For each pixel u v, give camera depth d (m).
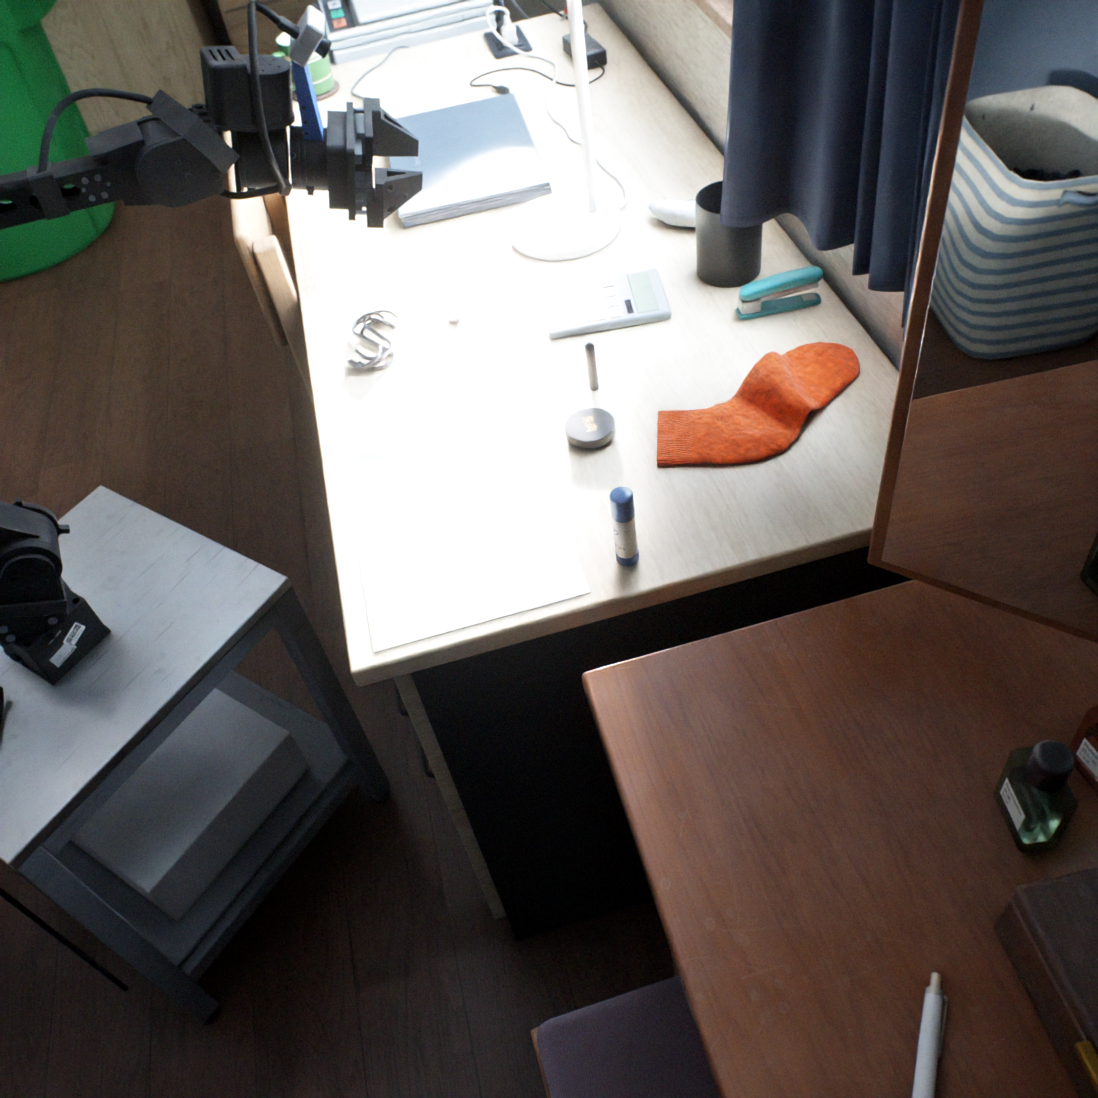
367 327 1.255
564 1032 0.949
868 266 0.939
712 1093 0.898
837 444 1.027
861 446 1.020
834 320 1.162
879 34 0.774
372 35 1.942
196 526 2.138
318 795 1.491
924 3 0.725
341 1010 1.424
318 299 1.340
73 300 2.833
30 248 2.903
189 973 1.351
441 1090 1.336
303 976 1.463
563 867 1.322
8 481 2.327
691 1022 0.940
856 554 0.985
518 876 1.310
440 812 1.610
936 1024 0.629
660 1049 0.928
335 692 1.408
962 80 0.524
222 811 1.382
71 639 1.173
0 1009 1.492
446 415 1.142
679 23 1.518
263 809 1.460
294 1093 1.359
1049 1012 0.616
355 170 0.959
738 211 1.002
